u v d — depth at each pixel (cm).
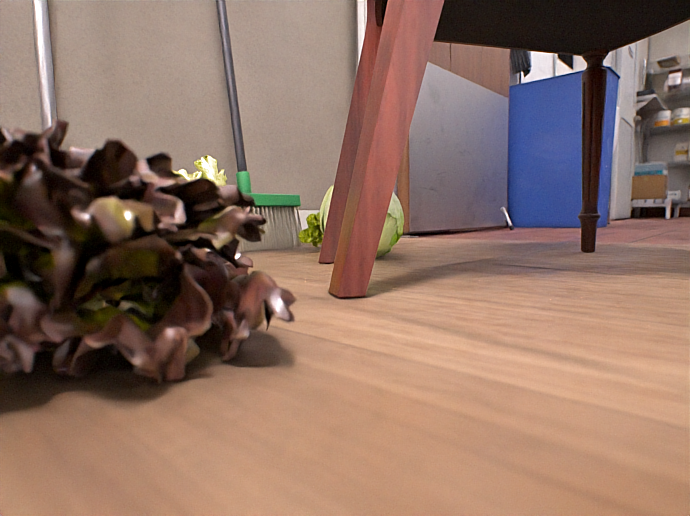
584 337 28.1
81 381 21.8
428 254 88.5
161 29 104.0
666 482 12.9
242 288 26.0
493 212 202.9
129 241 21.1
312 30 138.9
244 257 39.1
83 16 91.9
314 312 36.7
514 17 66.7
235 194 25.3
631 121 433.5
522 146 235.9
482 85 188.4
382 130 40.6
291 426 16.8
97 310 25.0
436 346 26.7
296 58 134.7
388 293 45.0
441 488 12.8
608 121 216.1
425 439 15.6
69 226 19.7
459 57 172.7
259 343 27.9
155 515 11.9
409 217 153.4
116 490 13.0
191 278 22.8
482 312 35.6
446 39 75.7
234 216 24.2
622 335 28.4
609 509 11.8
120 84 98.0
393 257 83.4
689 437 15.5
